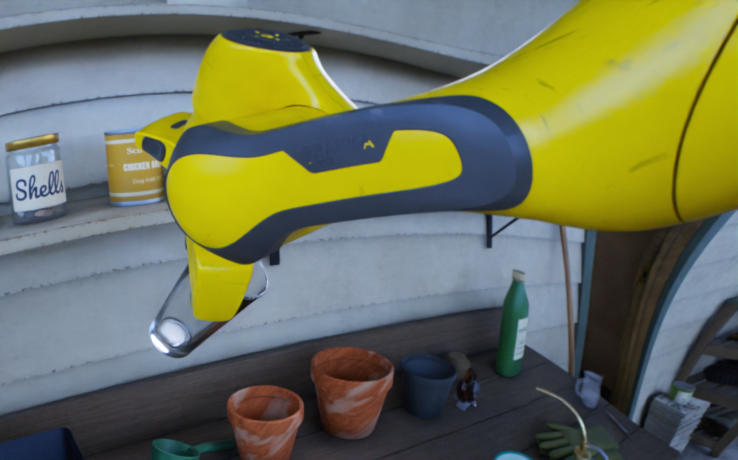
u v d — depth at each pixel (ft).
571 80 0.533
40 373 3.161
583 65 0.525
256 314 3.498
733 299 6.581
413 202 0.790
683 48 0.481
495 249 4.019
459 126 0.630
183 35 2.414
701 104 0.483
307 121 0.840
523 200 0.659
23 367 3.109
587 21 0.531
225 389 3.578
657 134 0.508
